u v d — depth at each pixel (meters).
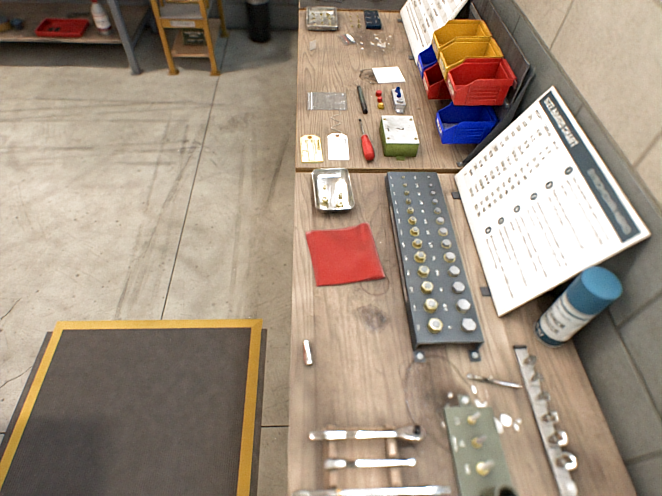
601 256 0.731
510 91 1.053
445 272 0.912
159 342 1.770
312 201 1.085
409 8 1.697
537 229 0.862
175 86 2.959
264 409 1.627
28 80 2.933
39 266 1.990
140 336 1.783
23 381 1.656
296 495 0.651
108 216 2.198
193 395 1.640
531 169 0.921
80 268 1.992
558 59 0.931
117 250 2.065
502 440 0.744
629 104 0.726
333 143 1.232
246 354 1.752
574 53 0.875
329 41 1.611
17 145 2.511
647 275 0.689
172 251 2.075
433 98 1.299
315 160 1.181
